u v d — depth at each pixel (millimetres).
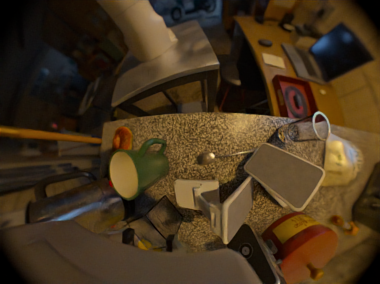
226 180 153
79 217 72
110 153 242
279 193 71
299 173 64
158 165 138
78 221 67
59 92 1734
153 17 103
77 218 69
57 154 825
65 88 1779
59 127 1869
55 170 273
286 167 79
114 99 222
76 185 405
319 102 198
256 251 64
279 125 135
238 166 150
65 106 1675
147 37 137
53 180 81
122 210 160
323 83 174
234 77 547
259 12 338
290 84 248
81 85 2467
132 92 200
